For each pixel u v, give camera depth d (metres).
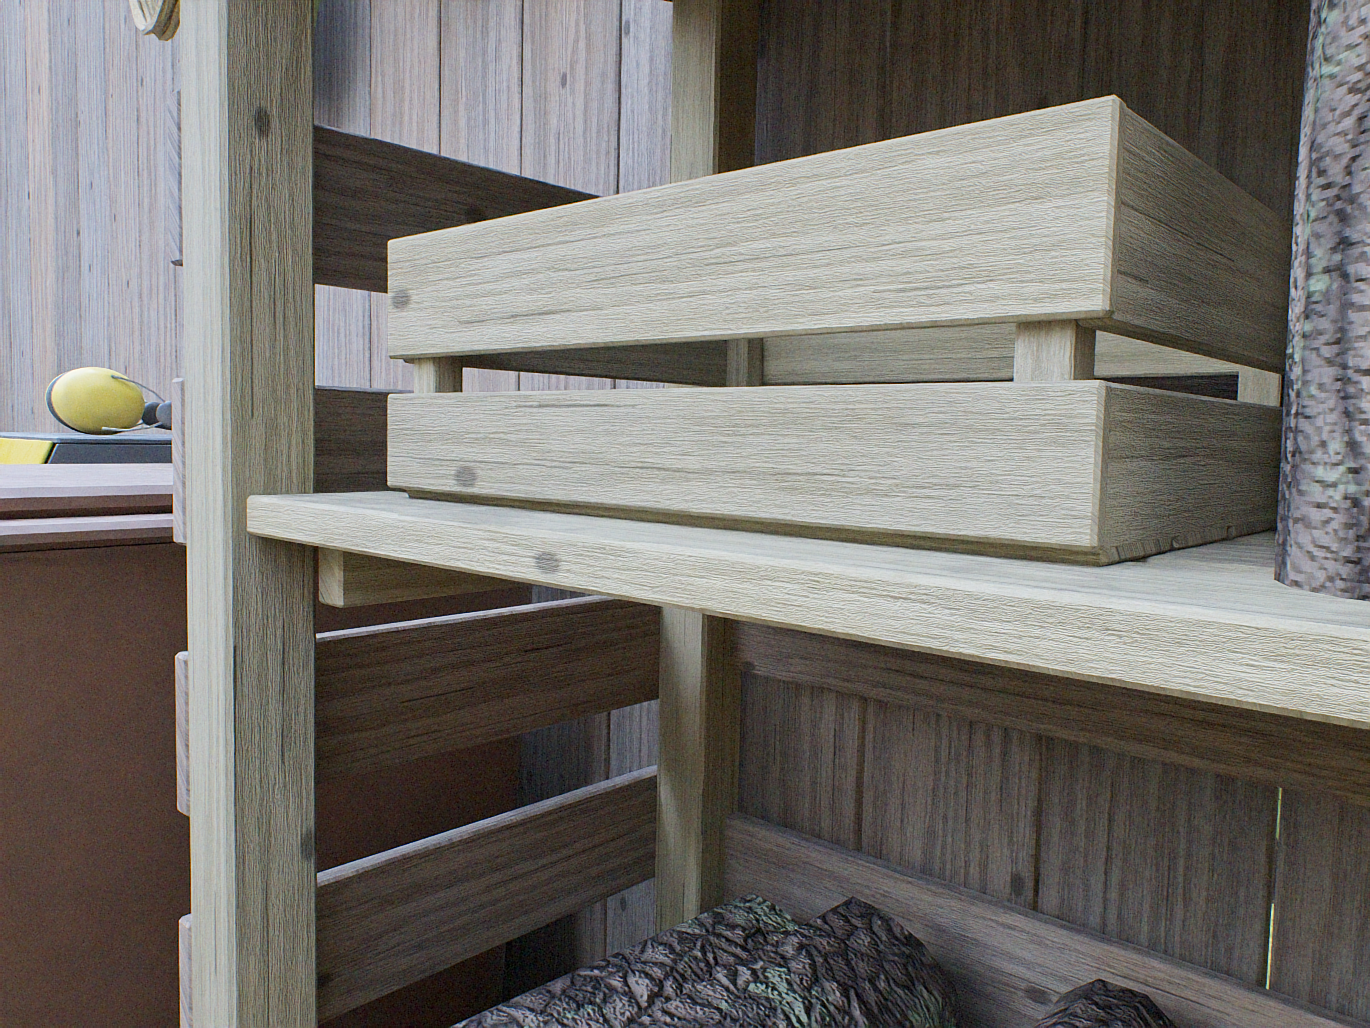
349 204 0.610
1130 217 0.293
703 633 0.801
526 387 1.040
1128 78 0.639
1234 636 0.218
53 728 0.618
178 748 0.567
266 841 0.544
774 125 0.821
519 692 0.730
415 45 1.146
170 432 1.634
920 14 0.732
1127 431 0.302
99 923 0.650
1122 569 0.292
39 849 0.620
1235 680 0.218
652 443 0.399
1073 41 0.663
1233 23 0.599
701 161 0.782
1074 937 0.642
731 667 0.822
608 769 0.987
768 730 0.849
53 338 1.987
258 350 0.524
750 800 0.865
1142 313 0.305
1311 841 0.588
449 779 0.841
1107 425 0.288
